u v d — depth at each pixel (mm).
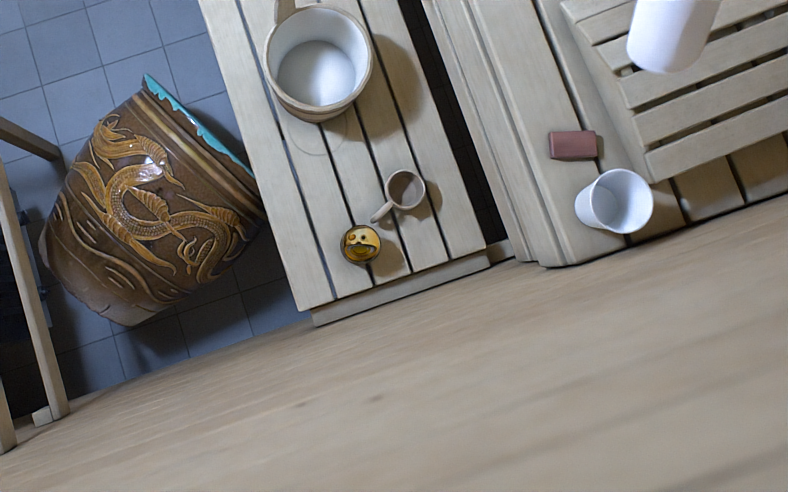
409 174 1458
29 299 1443
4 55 2117
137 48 2119
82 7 2138
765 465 260
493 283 1187
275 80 1426
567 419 384
